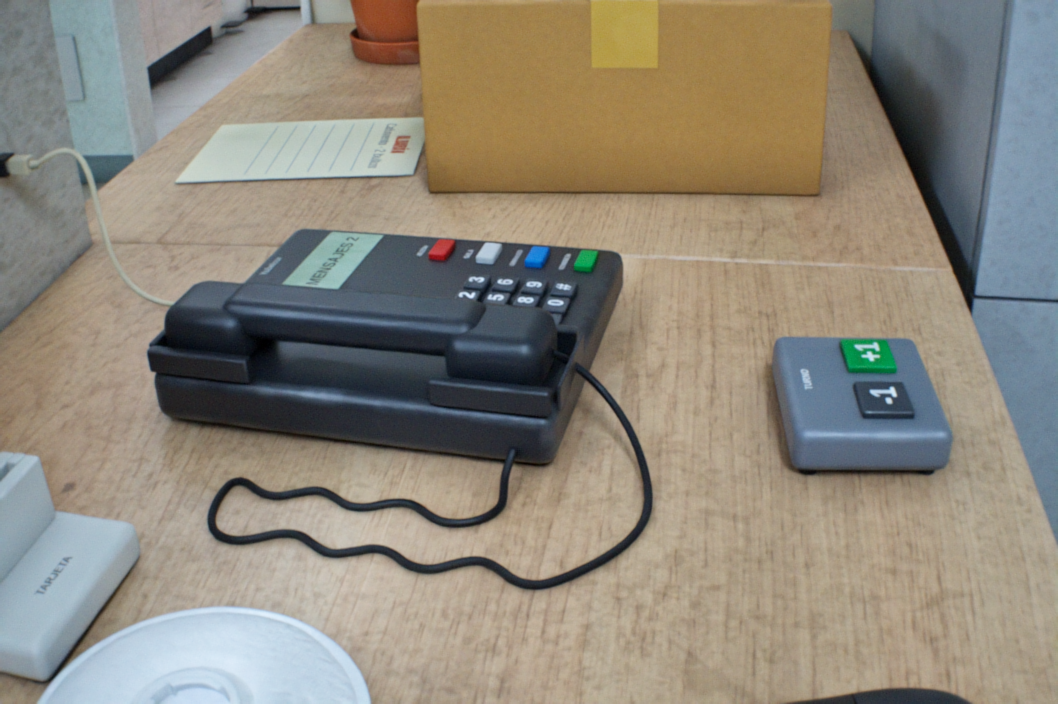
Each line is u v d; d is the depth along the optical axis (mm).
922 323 695
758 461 575
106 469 585
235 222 866
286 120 1080
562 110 857
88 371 676
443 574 509
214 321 591
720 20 813
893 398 562
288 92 1162
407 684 450
